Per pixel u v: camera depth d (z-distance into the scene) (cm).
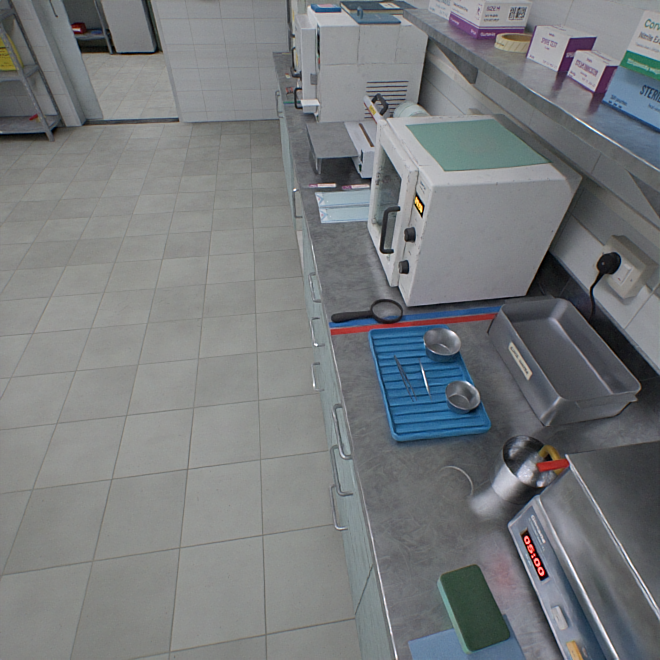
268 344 215.4
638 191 82.1
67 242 277.1
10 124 391.3
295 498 159.3
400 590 61.5
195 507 156.3
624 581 43.1
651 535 43.5
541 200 86.3
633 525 44.2
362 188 150.5
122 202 315.7
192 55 394.0
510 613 59.7
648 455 49.9
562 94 71.8
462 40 101.0
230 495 159.7
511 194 84.1
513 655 56.2
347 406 84.2
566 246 103.9
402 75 170.8
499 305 106.8
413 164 87.3
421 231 88.1
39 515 153.2
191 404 188.6
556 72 81.8
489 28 100.8
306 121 197.2
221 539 148.5
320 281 112.4
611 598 45.2
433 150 91.4
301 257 250.1
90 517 153.0
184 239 282.1
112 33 603.0
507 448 73.5
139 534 149.2
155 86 520.2
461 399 84.3
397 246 99.3
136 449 172.5
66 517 152.9
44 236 281.6
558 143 103.2
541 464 58.1
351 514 107.1
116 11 585.9
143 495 159.1
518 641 57.4
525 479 73.8
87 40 653.9
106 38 610.8
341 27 155.6
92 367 202.7
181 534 149.6
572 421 81.4
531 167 86.4
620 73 64.8
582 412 79.1
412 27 159.0
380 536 66.8
